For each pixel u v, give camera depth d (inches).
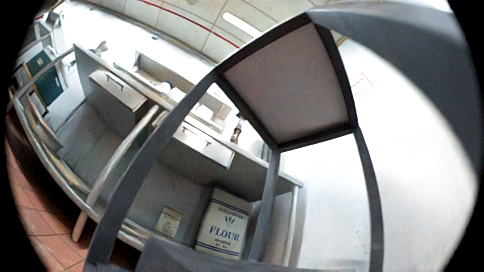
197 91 14.74
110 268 3.75
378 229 8.37
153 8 72.93
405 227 11.88
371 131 30.71
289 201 45.89
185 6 72.23
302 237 32.40
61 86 25.28
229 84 19.86
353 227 22.38
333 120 20.17
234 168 41.30
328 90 17.16
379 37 1.99
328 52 12.75
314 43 13.58
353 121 17.67
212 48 94.27
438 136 11.66
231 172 43.61
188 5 71.60
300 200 41.94
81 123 35.49
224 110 73.19
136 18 78.76
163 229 34.15
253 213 59.36
